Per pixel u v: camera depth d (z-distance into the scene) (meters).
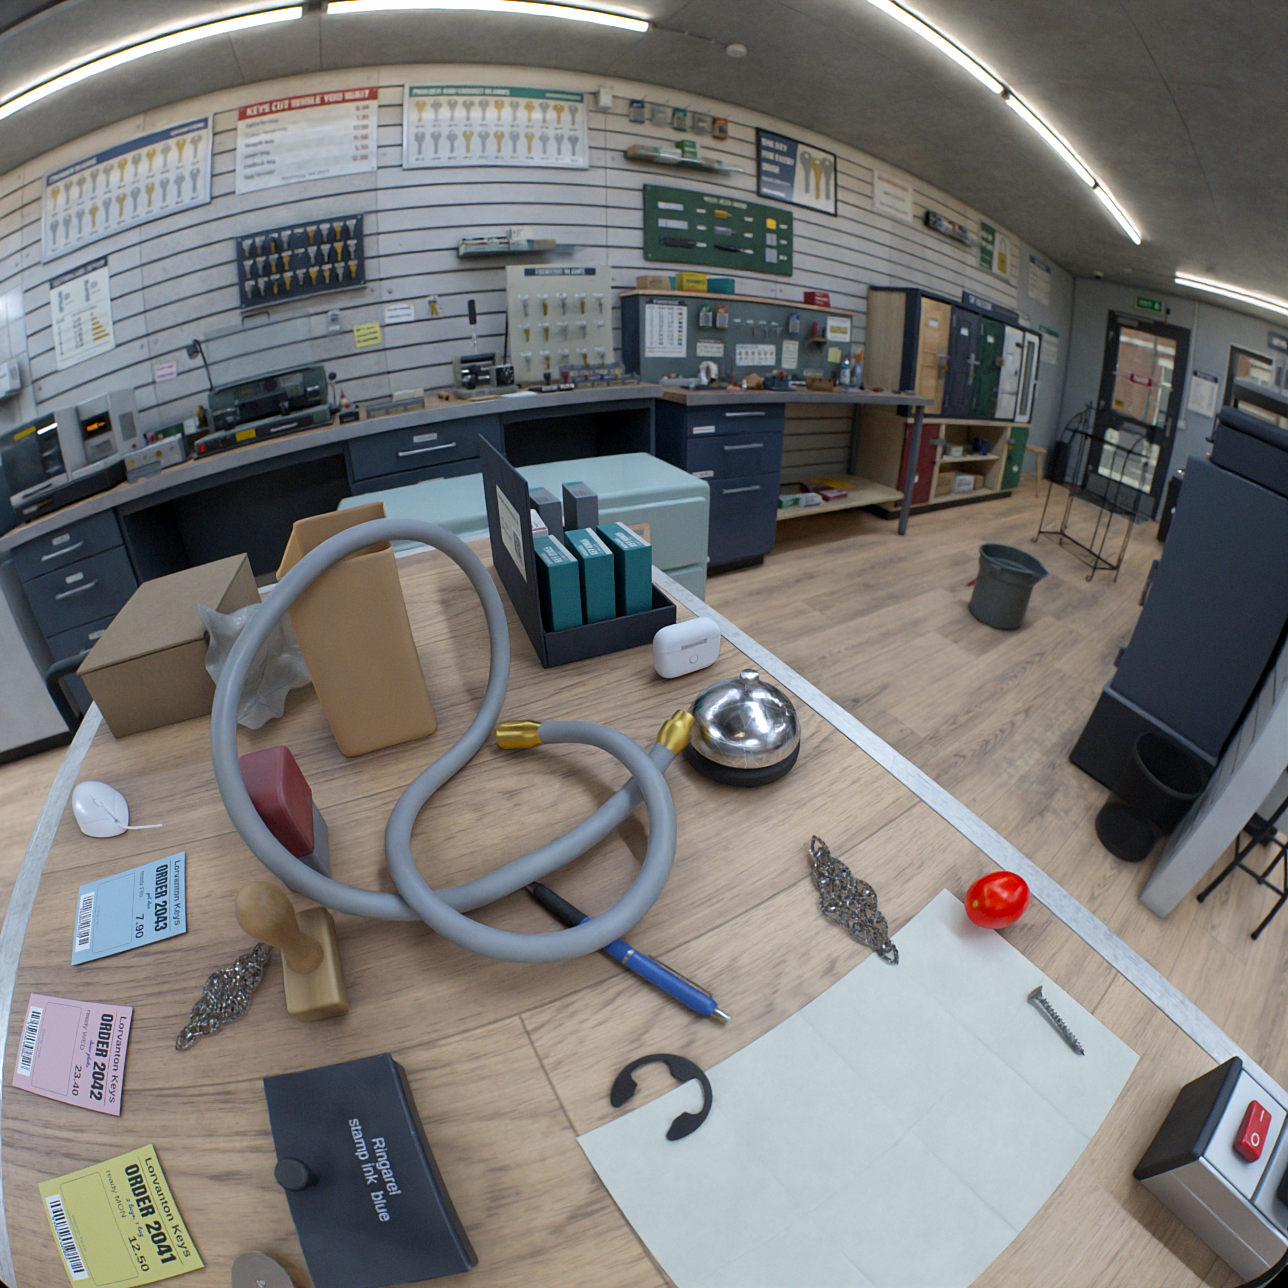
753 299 2.278
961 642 1.993
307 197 1.390
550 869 0.273
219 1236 0.075
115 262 1.088
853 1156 0.140
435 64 1.288
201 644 0.369
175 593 0.442
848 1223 0.113
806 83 1.537
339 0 0.702
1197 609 0.905
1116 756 1.186
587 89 1.601
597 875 0.286
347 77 1.166
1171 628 0.988
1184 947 0.713
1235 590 0.790
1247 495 0.708
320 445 1.463
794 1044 0.193
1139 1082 0.121
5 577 1.009
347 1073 0.160
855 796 0.330
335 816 0.313
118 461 1.223
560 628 0.458
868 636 2.049
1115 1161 0.092
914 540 2.981
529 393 1.715
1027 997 0.188
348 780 0.343
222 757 0.215
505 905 0.267
